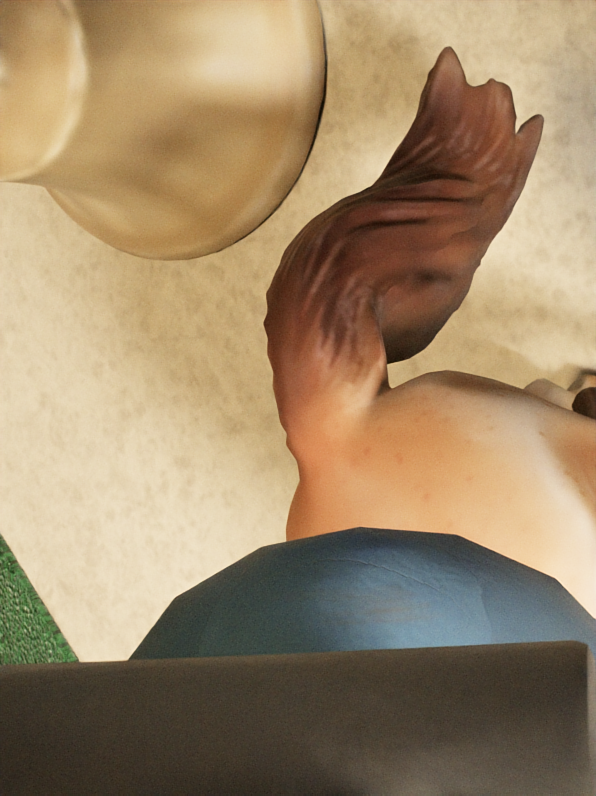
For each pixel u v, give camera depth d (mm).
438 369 404
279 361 292
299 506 284
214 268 432
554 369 389
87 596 465
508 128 347
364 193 325
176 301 439
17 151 386
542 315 389
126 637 459
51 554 469
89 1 382
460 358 400
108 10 385
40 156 385
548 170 384
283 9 404
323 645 82
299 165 414
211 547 442
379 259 308
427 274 316
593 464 271
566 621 87
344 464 277
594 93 376
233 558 439
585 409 321
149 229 426
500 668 50
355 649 81
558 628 86
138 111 392
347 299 299
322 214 318
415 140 342
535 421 269
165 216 420
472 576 86
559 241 385
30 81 379
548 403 280
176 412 443
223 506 439
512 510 258
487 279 395
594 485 266
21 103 380
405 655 52
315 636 82
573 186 381
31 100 380
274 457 429
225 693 50
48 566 470
